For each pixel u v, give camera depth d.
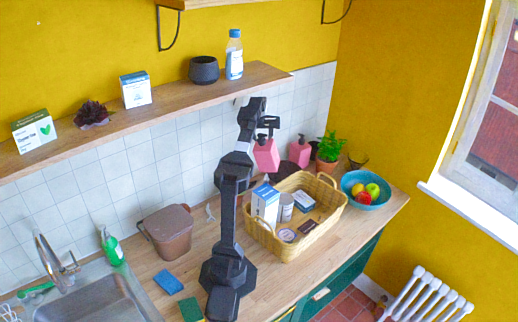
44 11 0.640
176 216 1.118
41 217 0.903
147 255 1.152
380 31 1.305
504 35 0.966
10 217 0.815
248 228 1.238
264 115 1.147
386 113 1.453
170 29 0.928
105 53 0.827
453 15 1.004
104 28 0.785
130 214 1.175
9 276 0.883
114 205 1.102
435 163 1.325
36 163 0.646
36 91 0.732
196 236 1.250
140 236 1.225
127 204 1.143
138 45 0.885
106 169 1.010
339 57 1.546
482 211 1.238
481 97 1.155
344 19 1.427
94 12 0.740
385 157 1.549
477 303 1.299
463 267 1.336
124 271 1.076
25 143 0.667
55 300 0.925
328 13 1.358
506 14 0.919
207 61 1.039
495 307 1.205
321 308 1.746
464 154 1.324
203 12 0.971
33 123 0.665
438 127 1.254
